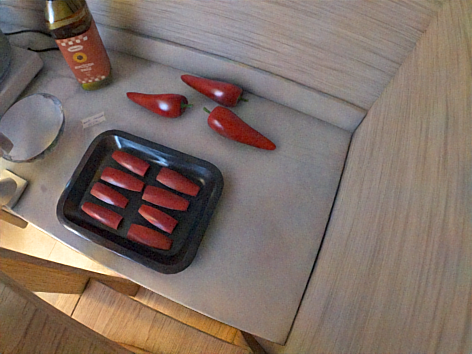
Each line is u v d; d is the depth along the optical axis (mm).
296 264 496
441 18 302
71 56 506
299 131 595
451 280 157
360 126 564
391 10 350
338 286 349
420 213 229
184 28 541
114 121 586
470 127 192
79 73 552
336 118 583
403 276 216
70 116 587
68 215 489
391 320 203
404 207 263
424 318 166
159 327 472
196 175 544
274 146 561
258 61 550
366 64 452
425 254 198
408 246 228
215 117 543
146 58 648
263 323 456
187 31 546
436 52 295
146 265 459
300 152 577
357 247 343
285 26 453
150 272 479
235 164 561
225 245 503
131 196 526
